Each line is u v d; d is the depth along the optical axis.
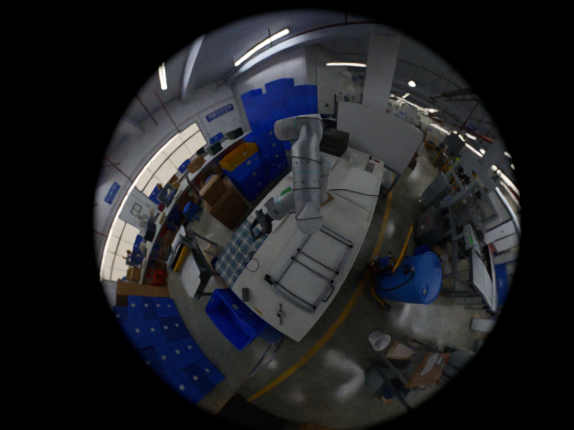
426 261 0.560
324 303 0.647
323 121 2.992
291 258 0.791
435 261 0.544
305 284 0.719
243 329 0.751
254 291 0.707
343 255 0.793
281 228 0.932
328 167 0.661
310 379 0.554
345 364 0.684
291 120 0.292
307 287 0.708
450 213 0.853
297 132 0.324
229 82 1.300
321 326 1.099
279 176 2.351
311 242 0.854
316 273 0.750
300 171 0.359
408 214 1.756
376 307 1.128
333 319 1.137
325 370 0.656
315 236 0.873
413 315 0.872
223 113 2.491
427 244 1.267
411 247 1.455
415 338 0.598
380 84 0.670
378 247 1.544
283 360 0.787
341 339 0.957
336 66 1.246
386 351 0.660
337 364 0.705
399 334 0.772
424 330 0.609
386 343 0.645
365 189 1.067
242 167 1.489
